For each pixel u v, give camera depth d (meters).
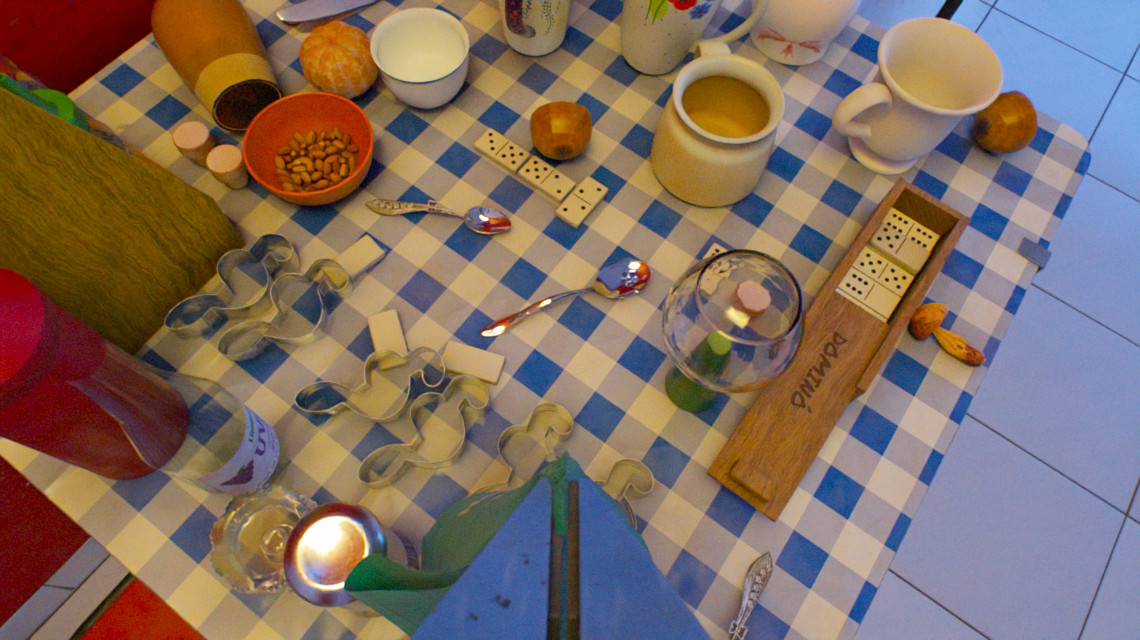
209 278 0.597
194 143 0.614
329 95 0.629
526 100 0.693
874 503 0.553
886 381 0.595
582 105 0.694
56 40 0.653
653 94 0.704
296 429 0.553
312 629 0.498
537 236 0.633
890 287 0.605
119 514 0.522
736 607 0.518
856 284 0.605
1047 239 0.660
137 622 0.754
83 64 0.687
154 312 0.563
